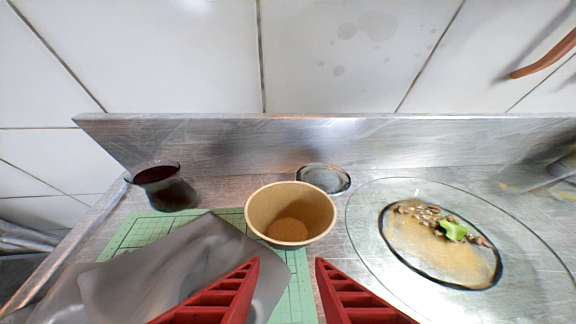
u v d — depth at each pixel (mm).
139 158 286
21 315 154
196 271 164
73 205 412
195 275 165
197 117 240
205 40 189
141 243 233
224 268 193
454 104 290
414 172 380
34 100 220
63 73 200
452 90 269
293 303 190
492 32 211
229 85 229
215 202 294
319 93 251
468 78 255
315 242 248
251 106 256
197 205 288
